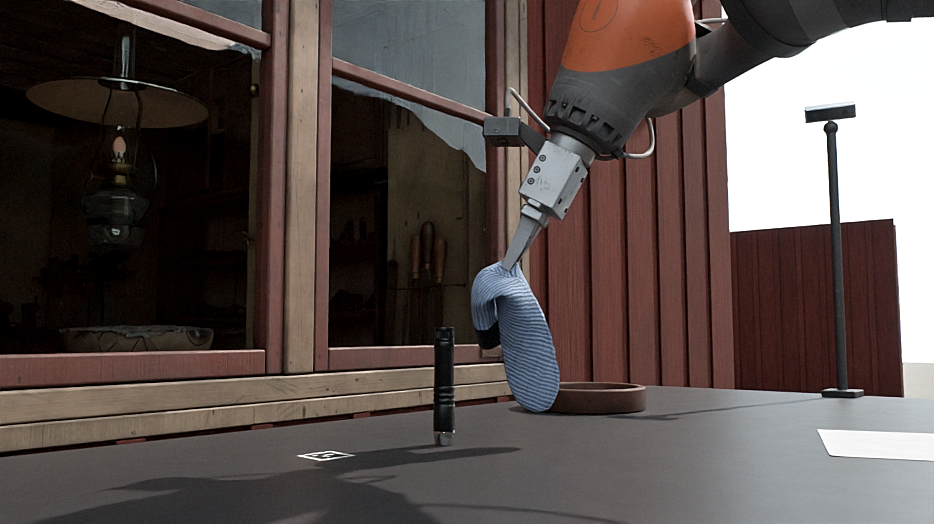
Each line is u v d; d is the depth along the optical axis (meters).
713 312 2.510
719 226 2.620
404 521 0.501
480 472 0.674
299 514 0.520
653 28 0.779
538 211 0.822
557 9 1.844
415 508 0.537
